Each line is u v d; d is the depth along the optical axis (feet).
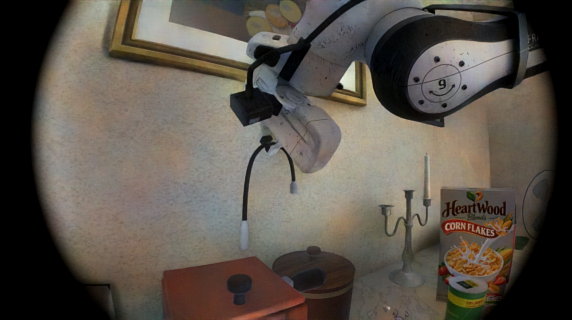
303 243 2.127
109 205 1.346
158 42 1.546
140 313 1.354
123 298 1.313
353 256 2.468
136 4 1.444
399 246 2.947
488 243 1.688
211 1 1.781
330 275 1.382
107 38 1.396
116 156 1.395
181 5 1.649
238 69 1.814
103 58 1.380
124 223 1.383
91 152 1.315
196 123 1.696
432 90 0.595
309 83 0.926
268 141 1.321
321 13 0.793
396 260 2.895
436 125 3.660
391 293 2.053
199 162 1.686
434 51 0.554
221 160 1.777
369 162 2.723
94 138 1.330
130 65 1.474
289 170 2.107
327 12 0.779
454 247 1.839
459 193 1.872
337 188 2.412
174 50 1.577
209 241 1.674
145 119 1.509
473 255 1.742
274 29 2.093
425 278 2.303
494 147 5.301
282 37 0.995
